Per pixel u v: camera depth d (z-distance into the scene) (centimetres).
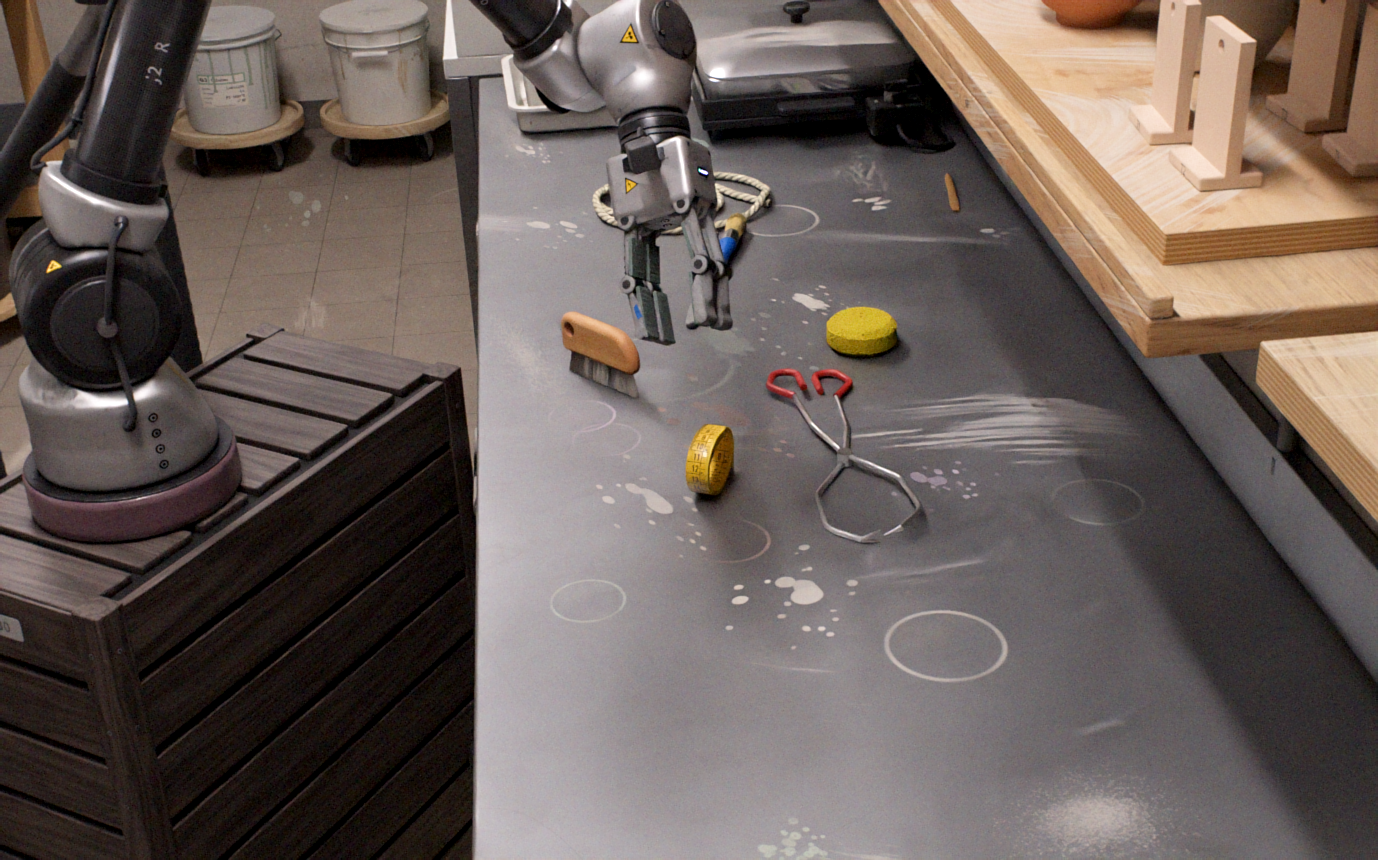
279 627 163.7
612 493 153.3
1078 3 121.7
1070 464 154.5
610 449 160.3
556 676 130.3
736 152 228.3
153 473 152.7
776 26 238.4
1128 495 149.6
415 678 185.3
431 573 184.0
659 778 119.7
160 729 152.4
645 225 154.4
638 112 153.5
